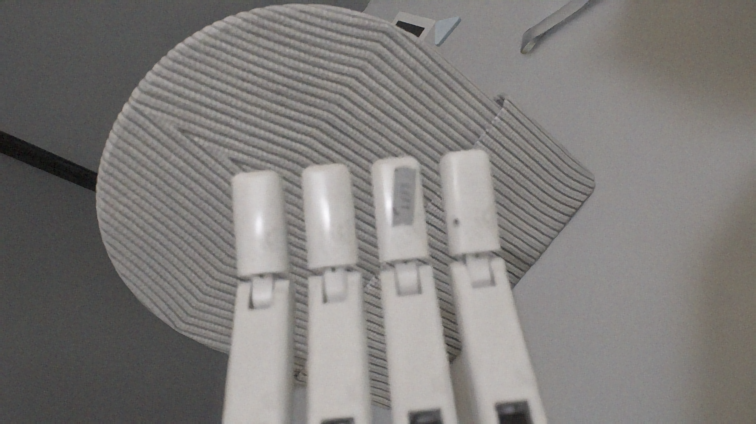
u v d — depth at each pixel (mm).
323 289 144
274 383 126
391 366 128
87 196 682
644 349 295
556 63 437
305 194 147
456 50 551
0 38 607
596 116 385
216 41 225
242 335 135
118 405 409
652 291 305
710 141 316
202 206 257
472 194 145
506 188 324
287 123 254
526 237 352
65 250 546
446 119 289
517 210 337
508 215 336
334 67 250
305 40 239
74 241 571
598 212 351
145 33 665
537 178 330
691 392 270
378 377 361
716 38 341
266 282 145
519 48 479
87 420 380
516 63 474
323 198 145
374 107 269
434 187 308
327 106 258
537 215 346
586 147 380
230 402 124
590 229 350
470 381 129
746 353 259
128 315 516
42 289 472
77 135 684
